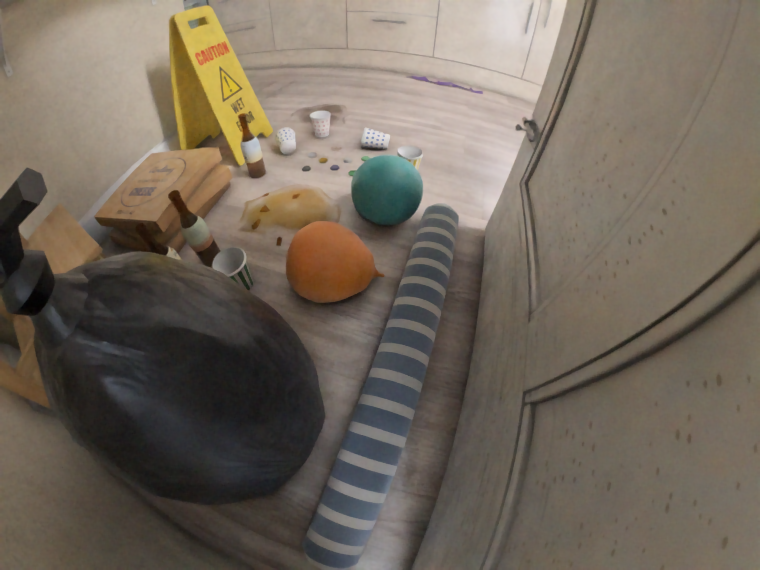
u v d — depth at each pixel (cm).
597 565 6.5
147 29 52.0
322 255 47.8
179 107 73.7
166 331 17.0
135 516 25.7
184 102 74.8
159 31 56.9
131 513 25.7
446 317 58.2
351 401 48.5
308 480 40.1
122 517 23.0
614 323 15.1
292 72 162.0
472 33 120.2
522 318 33.2
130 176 69.5
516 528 16.4
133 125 68.6
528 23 98.6
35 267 9.5
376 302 60.2
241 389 21.5
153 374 15.1
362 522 31.3
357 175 62.6
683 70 7.1
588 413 15.7
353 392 49.5
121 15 39.5
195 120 86.3
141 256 20.1
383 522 35.8
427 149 95.8
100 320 13.5
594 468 12.2
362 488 34.0
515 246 43.2
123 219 58.0
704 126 6.4
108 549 14.1
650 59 10.4
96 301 13.6
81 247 37.4
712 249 6.9
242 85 81.6
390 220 65.3
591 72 21.3
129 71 55.9
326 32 144.7
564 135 30.5
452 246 61.8
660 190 11.4
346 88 135.4
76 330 12.1
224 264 58.1
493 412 32.0
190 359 18.0
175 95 68.5
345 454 38.0
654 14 7.3
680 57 6.8
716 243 6.6
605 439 12.6
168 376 15.9
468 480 29.7
